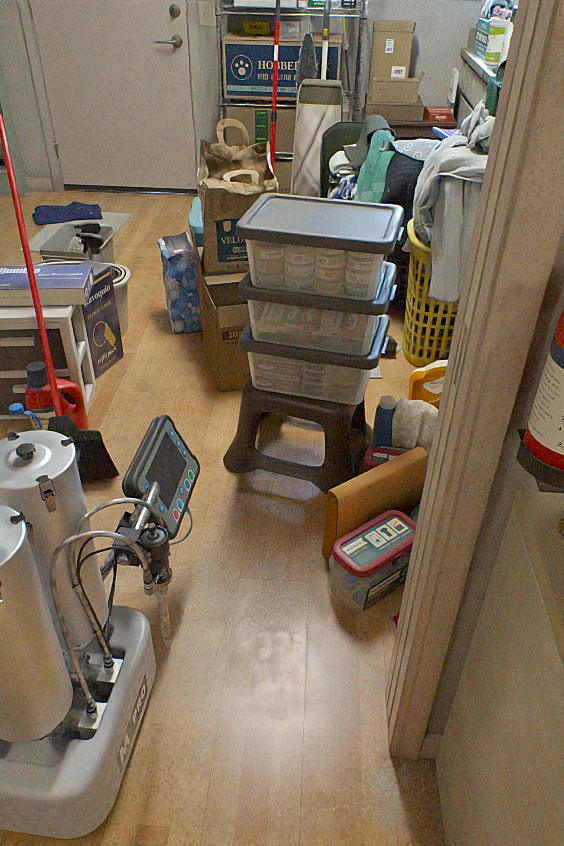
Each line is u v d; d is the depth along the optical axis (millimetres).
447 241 2293
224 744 1477
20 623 1032
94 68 4040
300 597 1801
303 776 1424
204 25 3862
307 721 1522
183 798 1385
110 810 1340
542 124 686
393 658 1463
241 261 2594
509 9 3732
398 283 3103
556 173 710
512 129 748
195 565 1886
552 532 909
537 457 838
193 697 1565
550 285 800
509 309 810
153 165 4359
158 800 1382
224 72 3645
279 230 1732
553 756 797
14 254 3627
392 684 1460
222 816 1359
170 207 4274
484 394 887
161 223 4043
